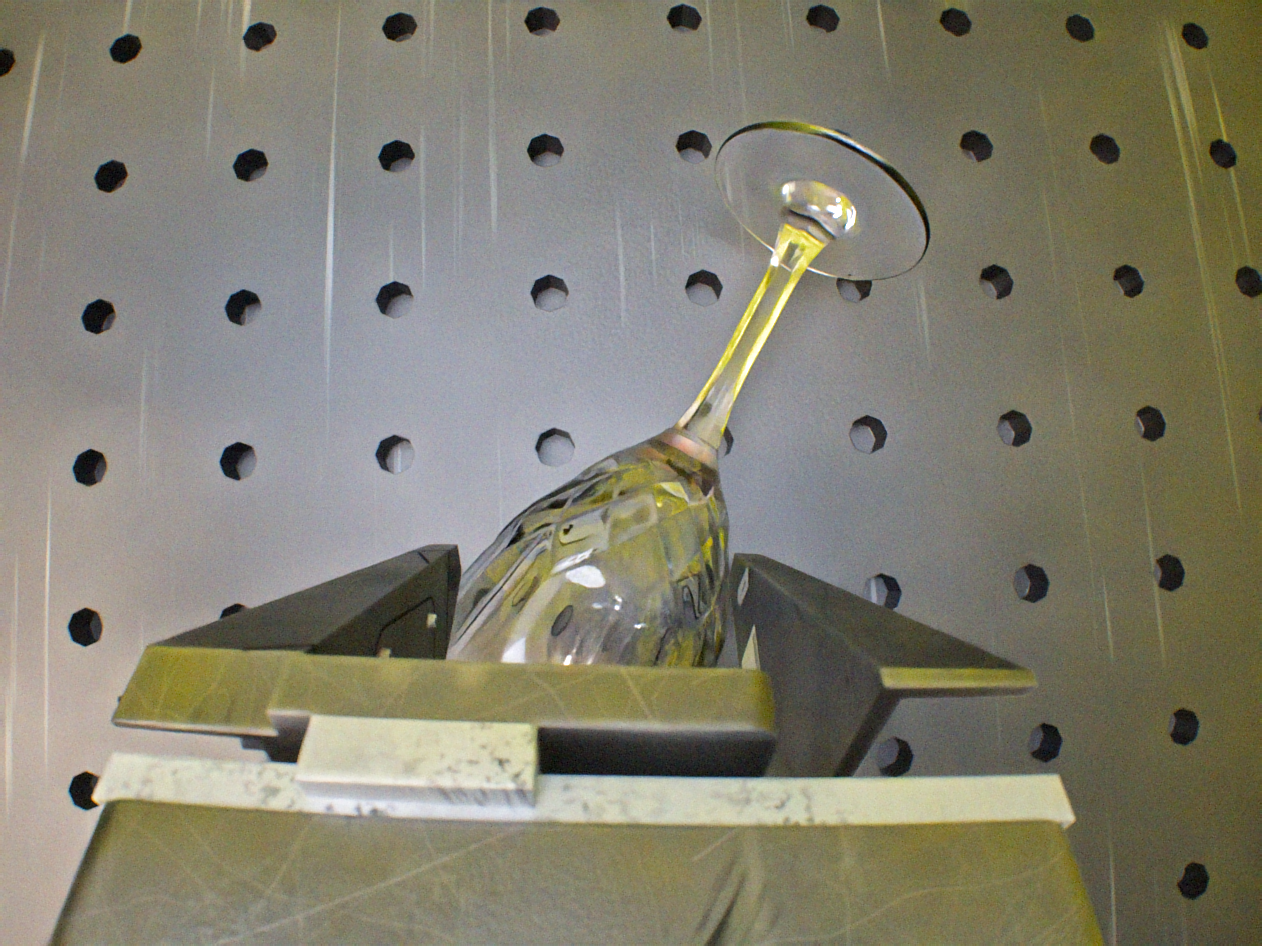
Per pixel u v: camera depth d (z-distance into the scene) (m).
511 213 0.255
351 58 0.261
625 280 0.254
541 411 0.247
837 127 0.264
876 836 0.072
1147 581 0.247
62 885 0.221
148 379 0.243
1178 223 0.265
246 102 0.258
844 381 0.252
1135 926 0.231
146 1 0.262
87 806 0.227
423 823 0.071
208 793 0.072
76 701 0.229
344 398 0.245
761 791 0.076
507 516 0.242
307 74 0.260
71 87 0.256
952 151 0.265
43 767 0.225
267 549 0.238
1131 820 0.236
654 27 0.267
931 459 0.249
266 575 0.237
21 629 0.231
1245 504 0.252
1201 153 0.270
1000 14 0.274
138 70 0.258
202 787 0.073
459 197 0.256
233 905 0.065
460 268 0.252
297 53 0.261
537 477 0.244
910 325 0.255
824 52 0.268
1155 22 0.277
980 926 0.067
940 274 0.258
